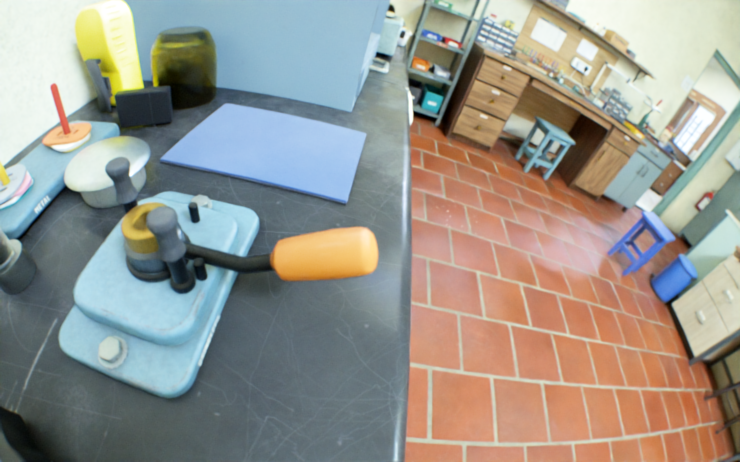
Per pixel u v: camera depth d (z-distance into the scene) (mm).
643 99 2086
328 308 177
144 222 129
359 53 299
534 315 1343
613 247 1915
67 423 95
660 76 1848
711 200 2604
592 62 1990
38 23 142
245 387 136
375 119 359
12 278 111
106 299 118
